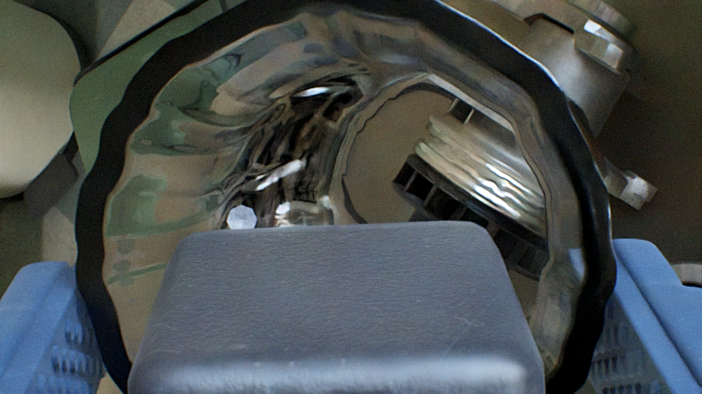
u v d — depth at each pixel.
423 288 0.086
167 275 0.093
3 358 0.139
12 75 1.646
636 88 0.513
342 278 0.089
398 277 0.088
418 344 0.077
